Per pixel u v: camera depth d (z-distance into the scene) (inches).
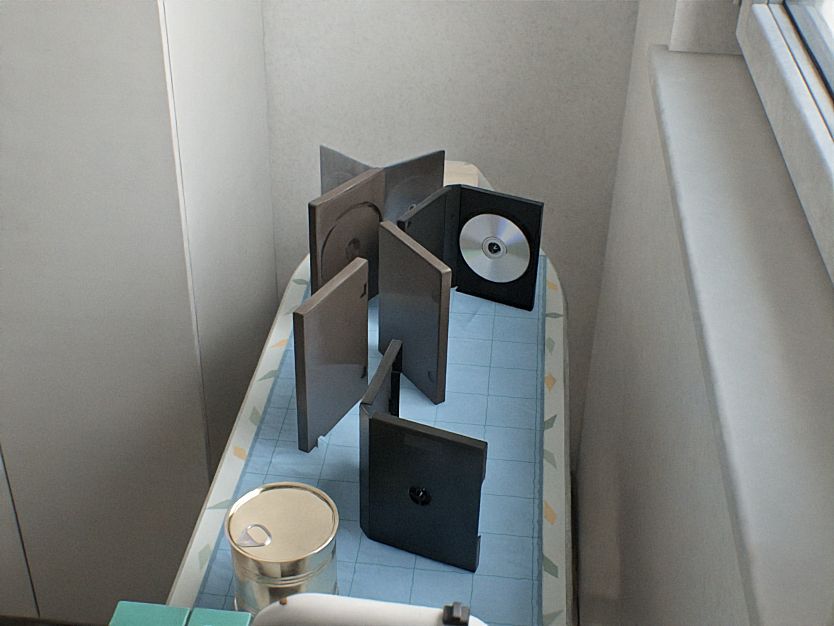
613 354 73.71
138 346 67.51
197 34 62.43
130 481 73.74
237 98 72.43
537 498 48.24
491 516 47.26
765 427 32.42
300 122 82.09
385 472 43.53
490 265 60.32
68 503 75.48
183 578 44.07
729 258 40.47
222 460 50.13
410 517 44.27
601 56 76.90
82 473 73.82
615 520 65.49
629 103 76.12
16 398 70.86
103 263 64.48
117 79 58.08
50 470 73.98
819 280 39.31
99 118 59.42
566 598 43.72
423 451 42.17
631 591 56.38
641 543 54.11
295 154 83.56
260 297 83.93
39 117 59.79
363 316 51.31
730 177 45.97
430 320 51.41
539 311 60.54
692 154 47.75
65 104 59.20
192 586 43.74
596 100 78.67
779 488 30.25
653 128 61.93
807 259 40.52
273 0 77.29
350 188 56.00
